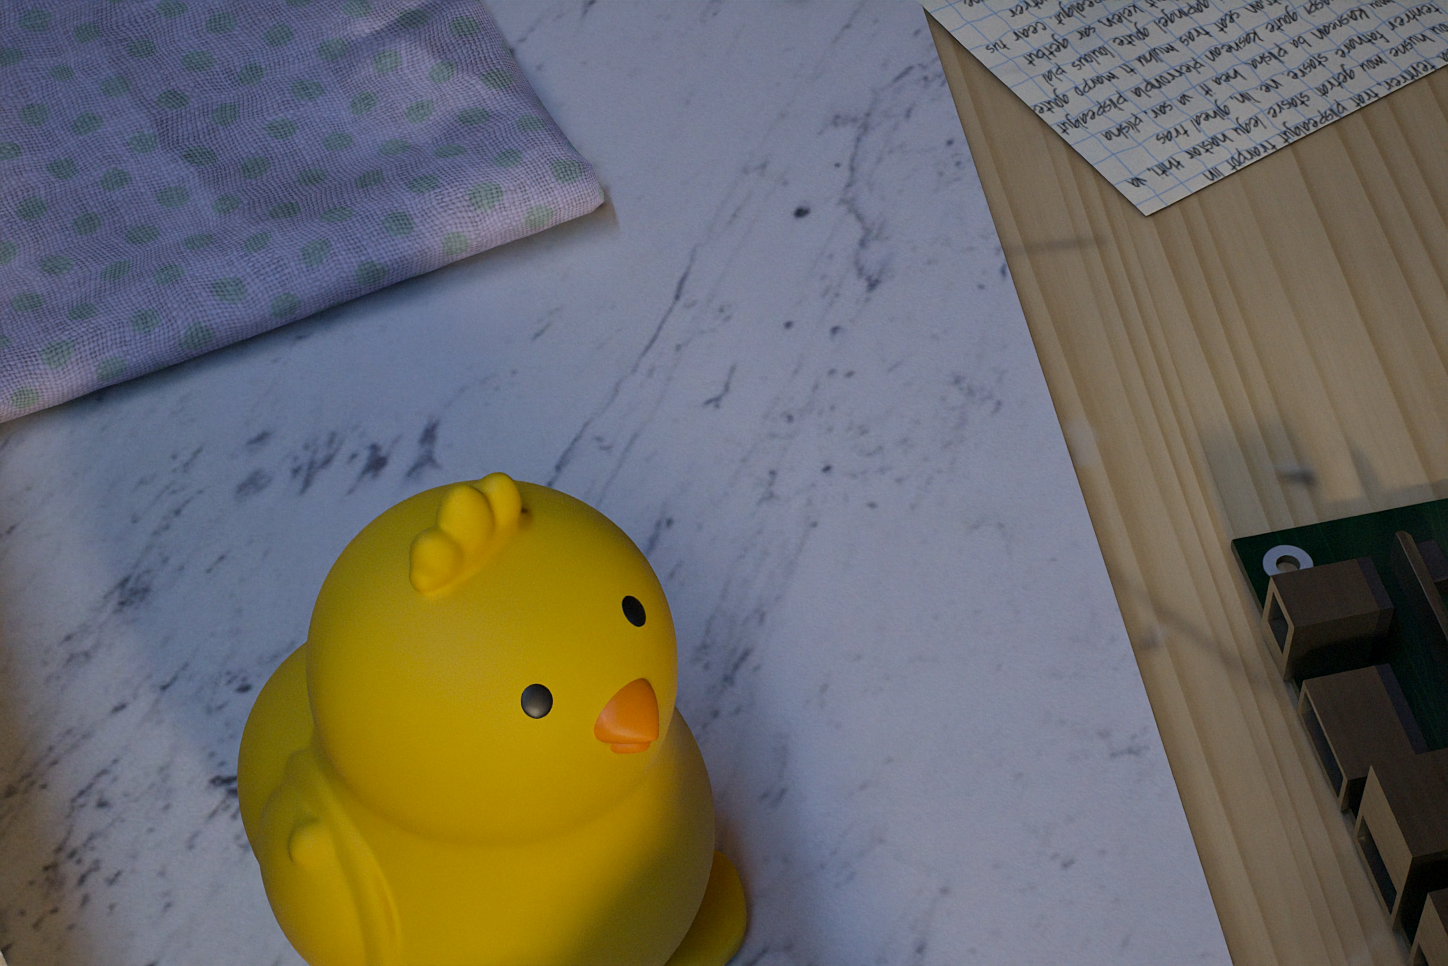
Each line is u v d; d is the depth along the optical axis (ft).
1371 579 1.578
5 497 1.642
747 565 1.626
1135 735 1.568
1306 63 1.852
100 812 1.529
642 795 1.365
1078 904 1.510
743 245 1.756
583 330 1.717
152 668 1.580
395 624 1.305
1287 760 1.565
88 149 1.769
